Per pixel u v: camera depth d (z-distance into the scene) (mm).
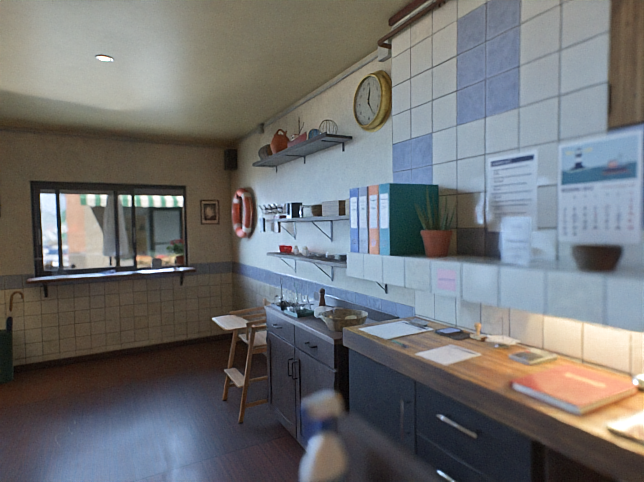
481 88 1668
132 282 4885
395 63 2136
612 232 1264
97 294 4714
